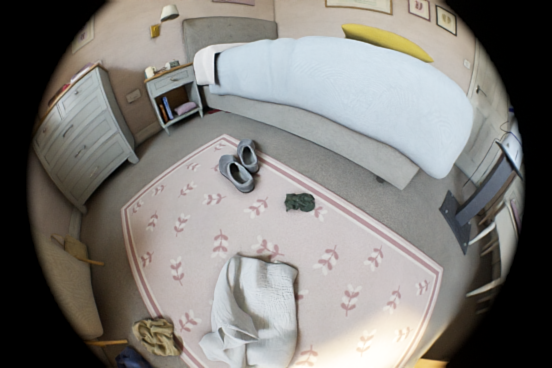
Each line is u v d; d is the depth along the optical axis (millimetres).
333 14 741
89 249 287
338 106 406
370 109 333
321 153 760
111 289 217
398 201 530
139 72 625
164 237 441
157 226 470
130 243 395
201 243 440
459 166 717
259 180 630
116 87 512
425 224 426
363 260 382
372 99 308
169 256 393
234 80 646
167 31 528
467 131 116
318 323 266
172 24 499
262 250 431
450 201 465
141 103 836
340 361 155
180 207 538
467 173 624
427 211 469
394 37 192
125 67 467
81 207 388
